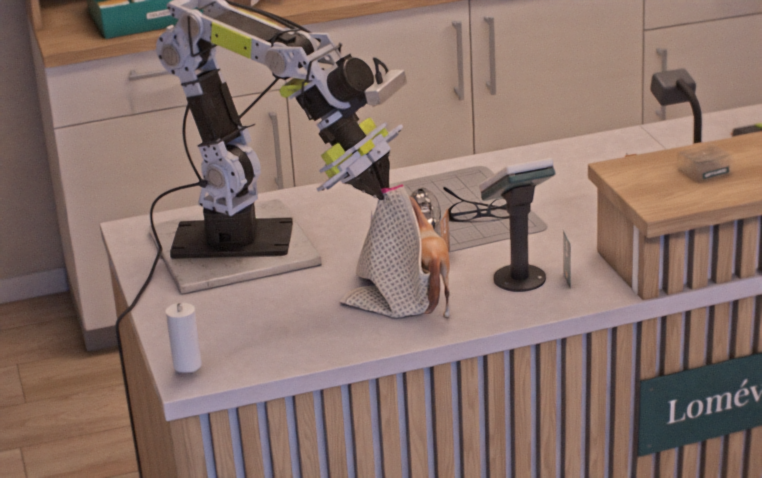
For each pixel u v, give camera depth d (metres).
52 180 4.517
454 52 4.281
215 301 2.783
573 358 2.720
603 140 3.275
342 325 2.692
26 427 4.102
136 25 4.010
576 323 2.681
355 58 2.601
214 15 2.770
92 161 4.110
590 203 3.033
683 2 4.420
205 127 2.806
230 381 2.558
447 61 4.286
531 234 2.937
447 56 4.280
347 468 2.682
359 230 2.986
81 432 4.072
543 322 2.666
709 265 2.749
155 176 4.181
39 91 4.363
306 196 3.121
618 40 4.412
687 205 2.649
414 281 2.683
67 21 4.138
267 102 4.184
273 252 2.878
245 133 2.852
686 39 4.475
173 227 2.998
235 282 2.836
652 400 2.806
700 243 2.695
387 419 2.660
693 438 2.875
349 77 2.579
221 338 2.675
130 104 4.073
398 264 2.704
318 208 3.073
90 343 4.410
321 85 2.609
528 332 2.659
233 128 2.839
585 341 2.740
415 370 2.634
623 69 4.457
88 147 4.090
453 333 2.651
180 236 2.944
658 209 2.641
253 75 4.140
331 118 2.645
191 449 2.573
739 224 2.719
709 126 3.311
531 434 2.793
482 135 4.416
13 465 3.955
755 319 2.827
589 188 3.088
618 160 2.811
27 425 4.110
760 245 2.757
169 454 2.640
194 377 2.573
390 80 2.582
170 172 4.189
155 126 4.120
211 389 2.540
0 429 4.098
